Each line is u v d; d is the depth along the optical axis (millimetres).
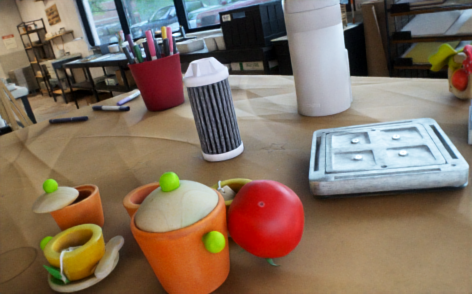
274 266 304
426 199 344
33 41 9171
